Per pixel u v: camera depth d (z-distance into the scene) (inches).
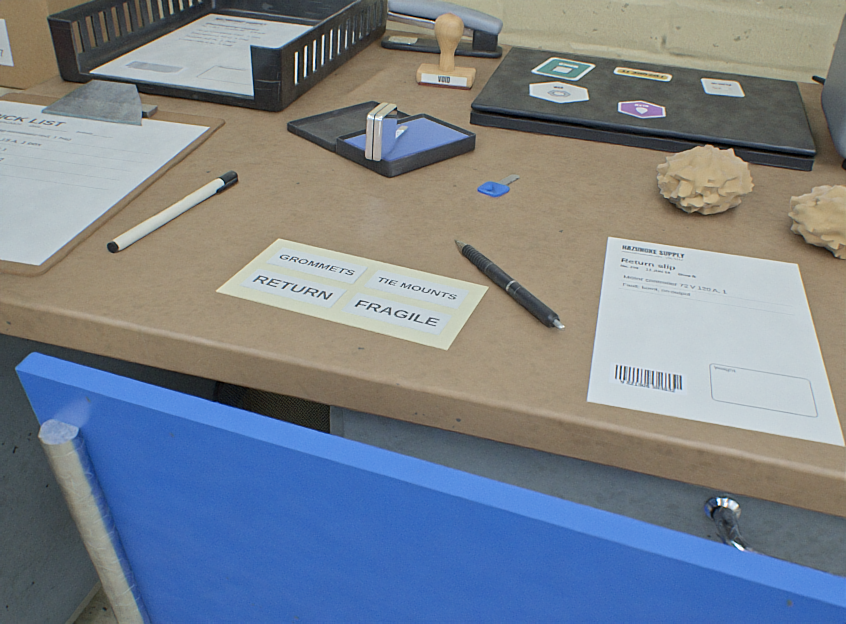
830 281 25.52
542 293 24.08
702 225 28.25
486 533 14.14
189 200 27.13
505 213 28.23
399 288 23.78
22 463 36.99
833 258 26.77
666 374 21.10
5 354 34.68
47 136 31.29
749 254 26.70
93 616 49.64
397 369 20.73
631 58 44.87
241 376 21.55
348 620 17.60
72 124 32.38
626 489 21.59
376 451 14.46
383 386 20.51
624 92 36.69
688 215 28.84
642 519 21.92
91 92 33.68
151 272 23.92
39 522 38.92
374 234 26.51
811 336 22.89
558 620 15.00
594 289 24.41
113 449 16.53
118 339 22.05
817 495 18.80
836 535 20.60
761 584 12.62
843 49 33.84
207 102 35.53
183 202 26.93
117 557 18.83
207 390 52.77
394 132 30.30
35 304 22.32
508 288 23.56
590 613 14.54
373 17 45.48
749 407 20.16
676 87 37.66
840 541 20.66
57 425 16.48
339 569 16.45
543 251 26.16
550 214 28.35
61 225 25.65
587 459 19.97
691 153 28.72
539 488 22.32
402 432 22.62
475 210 28.30
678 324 23.04
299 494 15.30
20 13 40.50
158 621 20.90
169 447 15.80
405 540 15.07
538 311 22.46
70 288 23.01
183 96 35.54
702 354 21.91
